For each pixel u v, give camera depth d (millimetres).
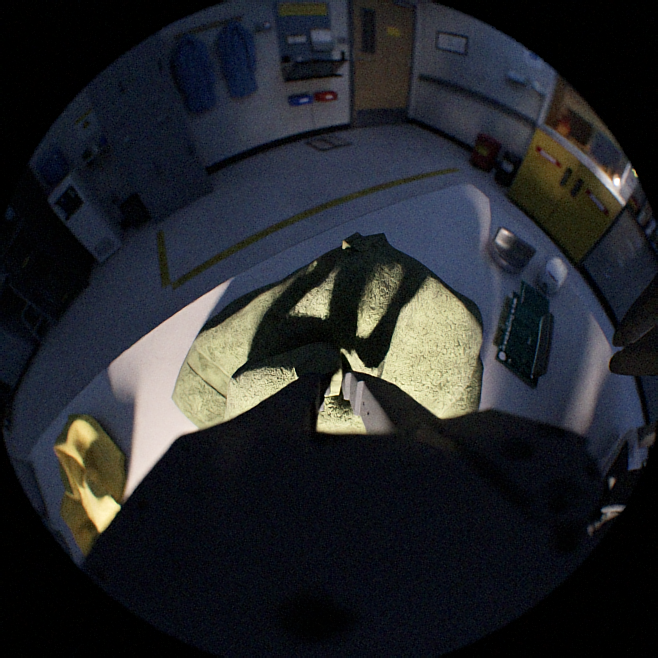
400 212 256
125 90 456
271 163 1823
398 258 104
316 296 102
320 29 828
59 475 118
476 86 1197
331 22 761
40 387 959
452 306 118
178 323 205
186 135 1114
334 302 93
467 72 1106
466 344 122
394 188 1553
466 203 269
